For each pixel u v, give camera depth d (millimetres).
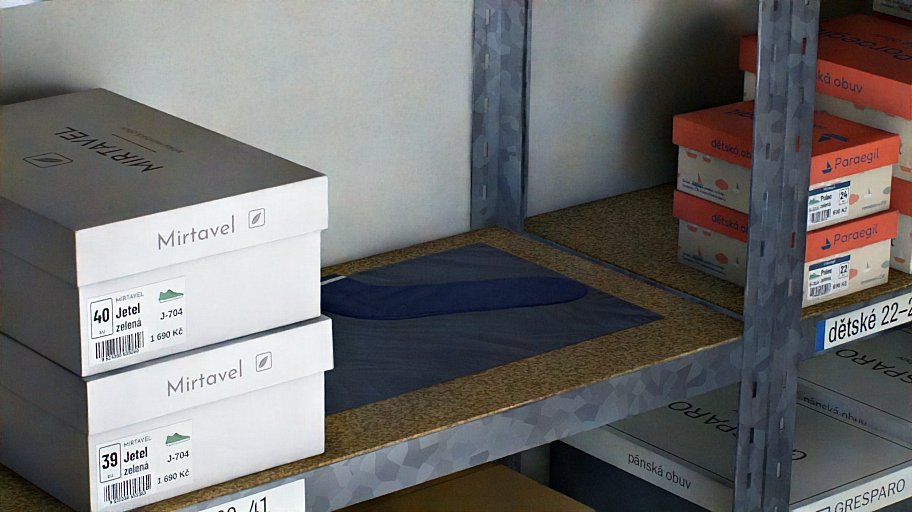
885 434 2744
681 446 2706
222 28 2434
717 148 2521
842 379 2891
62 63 2330
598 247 2648
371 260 2599
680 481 2666
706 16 2845
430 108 2625
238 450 2084
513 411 2246
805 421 2775
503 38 2649
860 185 2499
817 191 2460
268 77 2484
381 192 2612
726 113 2574
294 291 2081
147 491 2035
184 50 2413
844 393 2851
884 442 2723
